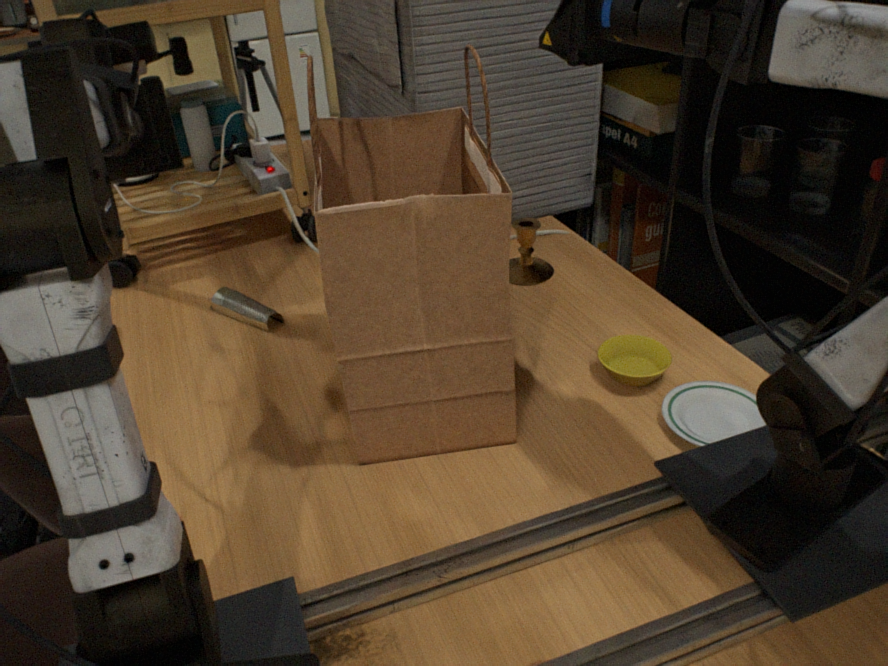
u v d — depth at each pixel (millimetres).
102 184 415
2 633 748
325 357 976
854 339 543
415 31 1055
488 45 1106
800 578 597
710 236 530
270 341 1017
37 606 776
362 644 611
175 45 1398
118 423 427
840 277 901
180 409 899
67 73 395
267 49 4765
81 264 392
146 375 965
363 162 880
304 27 4785
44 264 399
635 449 791
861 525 639
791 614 570
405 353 725
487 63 1120
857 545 622
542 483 757
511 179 1244
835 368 561
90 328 407
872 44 460
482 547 658
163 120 792
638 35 614
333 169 883
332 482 776
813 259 942
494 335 727
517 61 1138
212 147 1391
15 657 761
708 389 849
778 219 1048
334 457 809
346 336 704
